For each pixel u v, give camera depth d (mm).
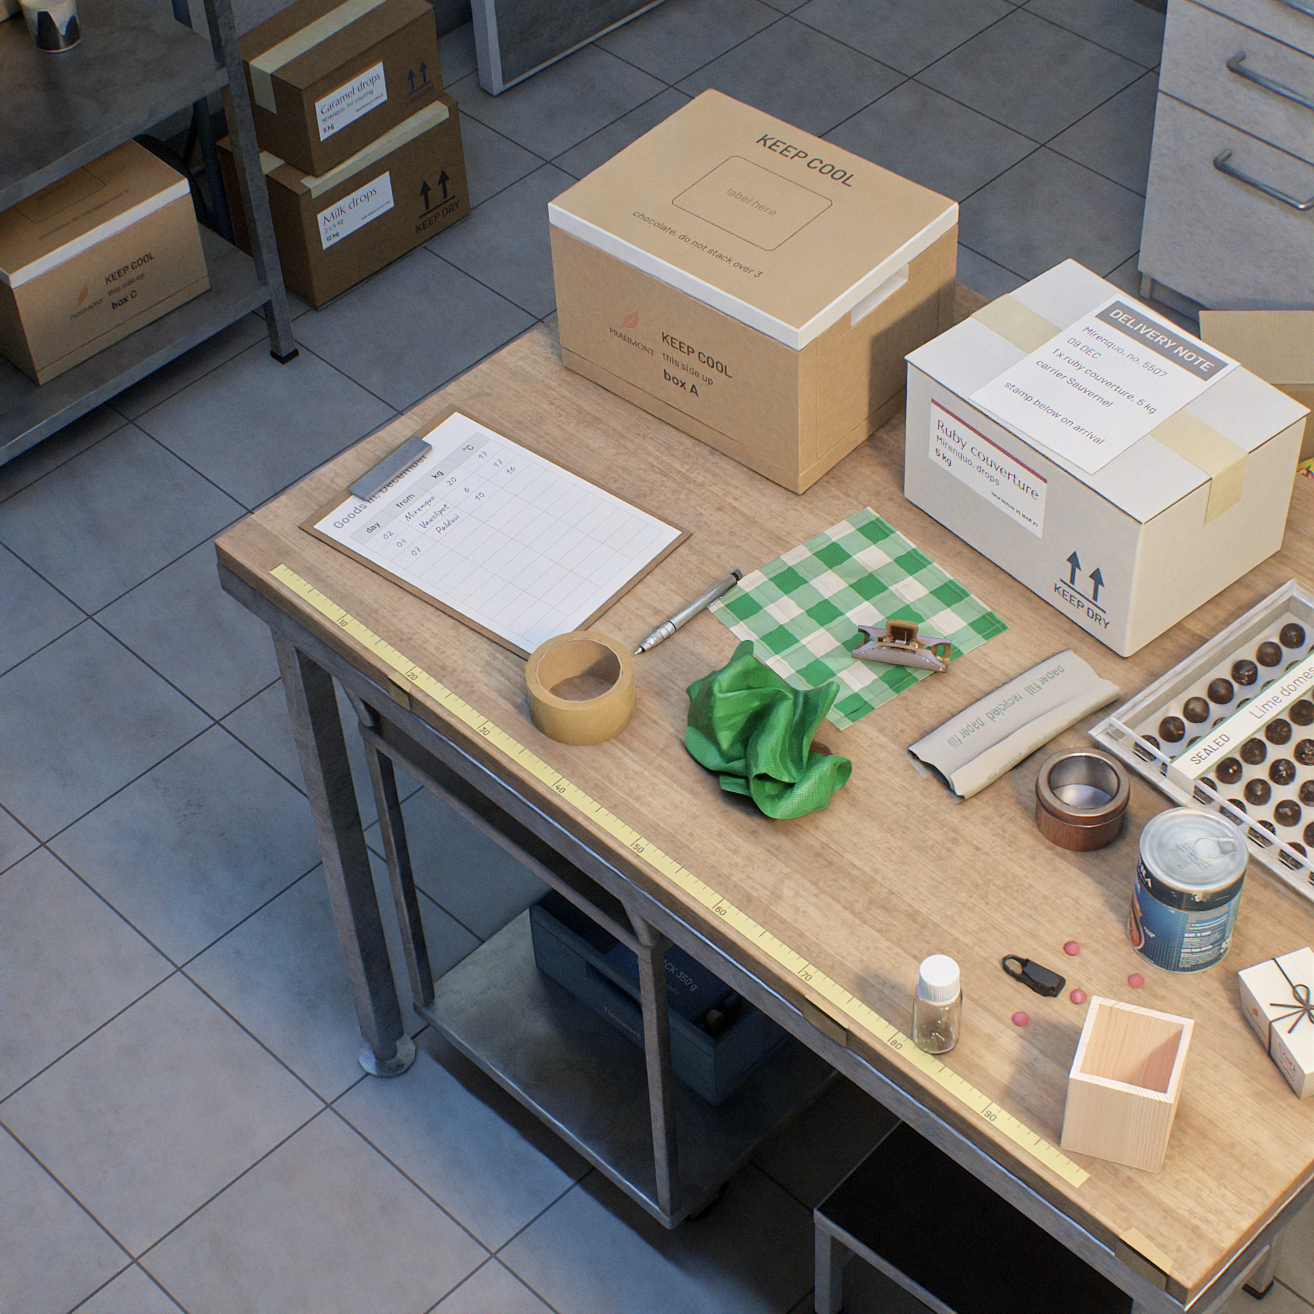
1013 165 4375
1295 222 3766
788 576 2471
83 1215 3067
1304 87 3611
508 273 4239
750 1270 2979
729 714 2276
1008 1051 2095
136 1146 3130
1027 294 2460
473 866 3402
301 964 3306
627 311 2556
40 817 3493
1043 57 4586
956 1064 2089
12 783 3536
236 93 3737
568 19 4592
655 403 2618
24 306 3748
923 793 2283
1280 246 3815
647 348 2571
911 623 2349
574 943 2990
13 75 3710
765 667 2292
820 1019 2140
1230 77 3701
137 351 3899
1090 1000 2125
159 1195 3082
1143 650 2387
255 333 4165
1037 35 4633
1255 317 3728
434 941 3321
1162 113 3840
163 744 3572
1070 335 2413
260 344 4146
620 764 2322
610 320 2585
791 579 2468
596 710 2308
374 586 2489
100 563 3821
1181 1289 1952
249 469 3946
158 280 3905
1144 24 4642
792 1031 2194
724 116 2625
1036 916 2186
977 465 2403
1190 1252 1963
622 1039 3037
